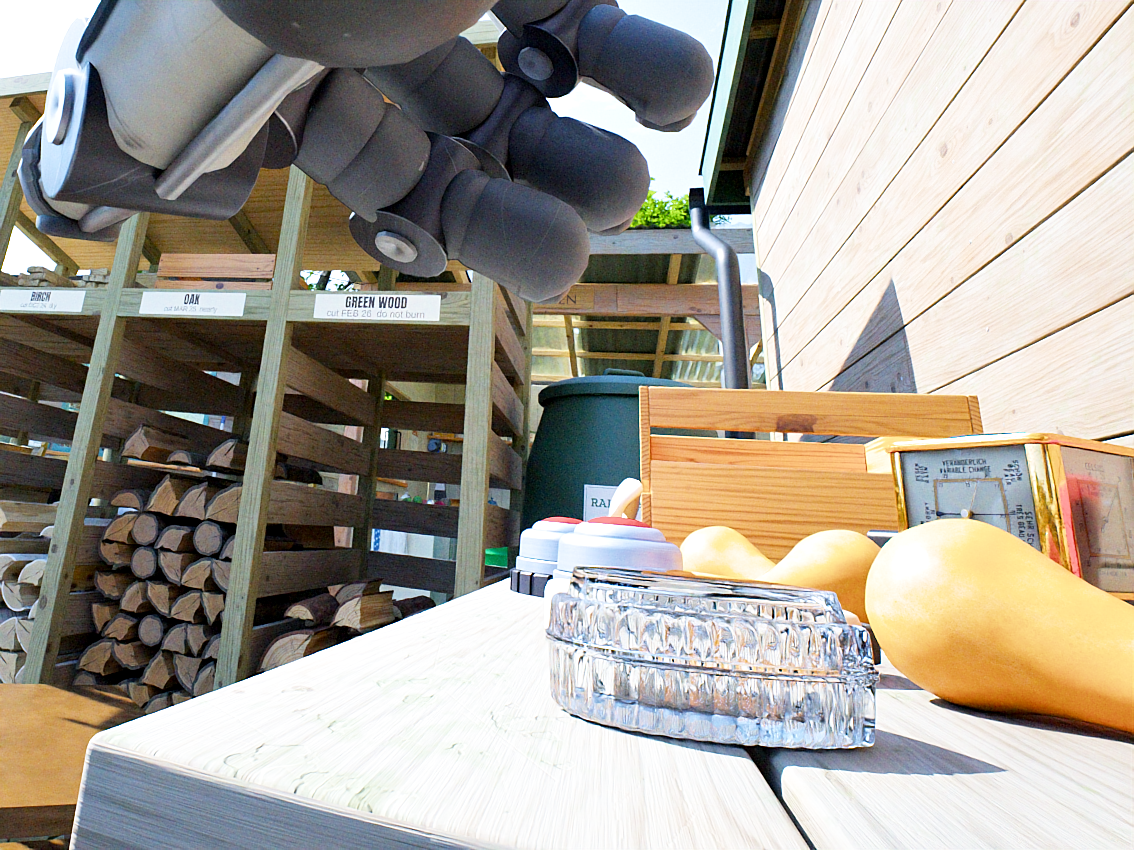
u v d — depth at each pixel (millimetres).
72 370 2470
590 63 88
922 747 189
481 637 325
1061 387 715
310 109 73
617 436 1694
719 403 716
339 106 73
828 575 432
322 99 73
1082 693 207
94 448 1812
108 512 2615
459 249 78
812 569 436
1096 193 657
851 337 1394
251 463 1637
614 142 84
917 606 245
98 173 52
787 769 165
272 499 1690
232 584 1548
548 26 87
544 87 95
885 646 260
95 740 140
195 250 2905
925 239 1052
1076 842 122
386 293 1688
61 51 58
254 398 2634
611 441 1693
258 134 56
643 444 729
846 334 1424
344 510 2147
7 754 1037
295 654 1525
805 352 1731
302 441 1863
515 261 75
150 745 139
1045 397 744
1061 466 313
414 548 4504
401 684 216
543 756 159
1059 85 716
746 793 144
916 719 224
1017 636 222
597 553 416
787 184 1881
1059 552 302
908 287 1117
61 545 1711
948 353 981
